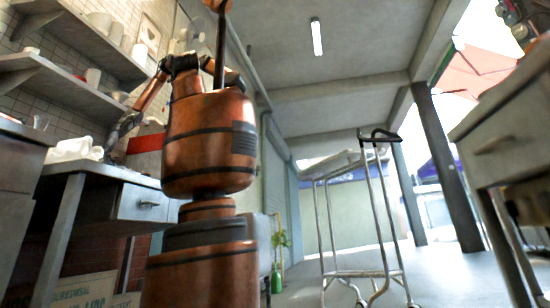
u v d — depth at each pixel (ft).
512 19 10.802
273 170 27.560
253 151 4.514
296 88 24.614
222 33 5.709
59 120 6.086
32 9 5.563
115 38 7.264
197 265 3.453
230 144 4.243
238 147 4.289
